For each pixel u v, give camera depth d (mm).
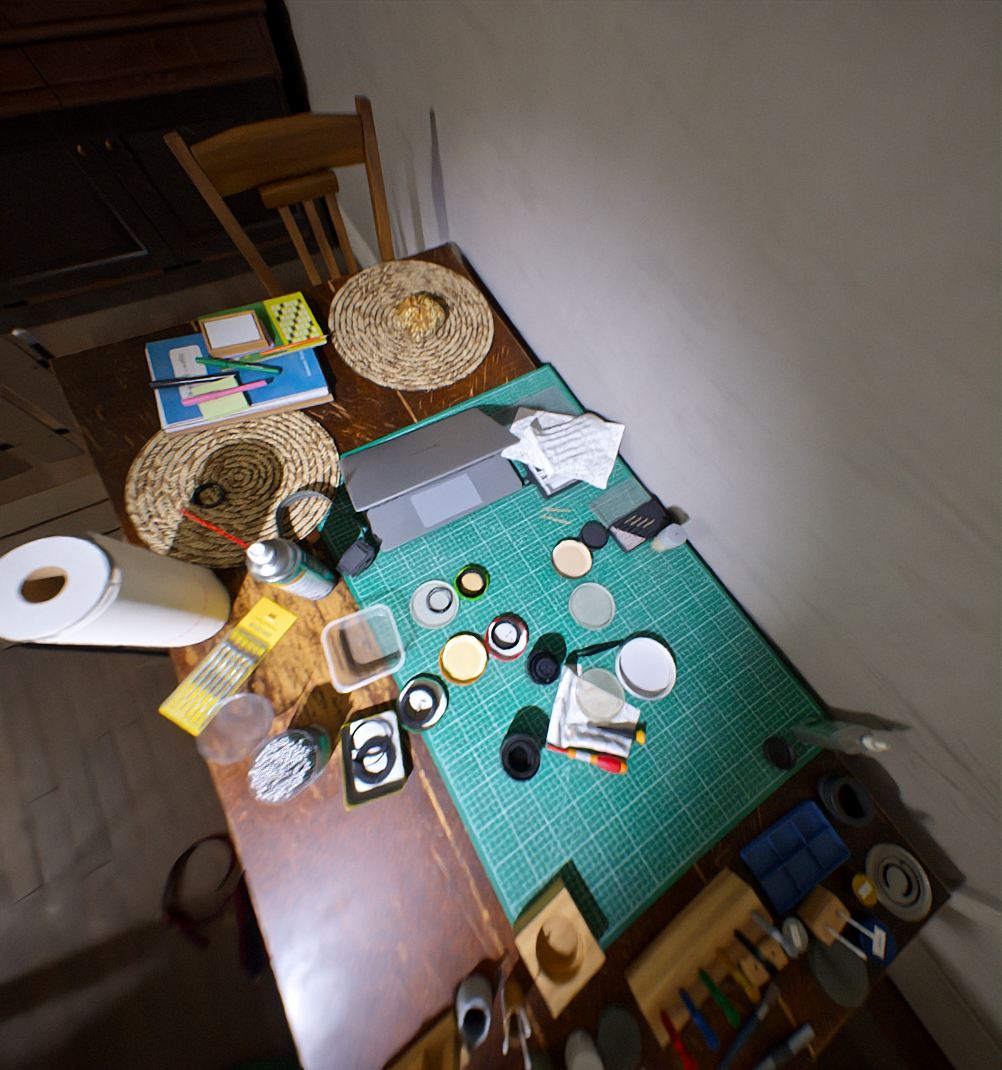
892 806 713
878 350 417
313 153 822
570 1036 542
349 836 585
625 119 527
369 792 601
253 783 528
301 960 541
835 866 623
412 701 643
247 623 662
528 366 895
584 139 590
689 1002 504
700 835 624
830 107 372
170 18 1192
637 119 514
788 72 385
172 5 1186
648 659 700
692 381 614
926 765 614
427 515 739
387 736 615
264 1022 1071
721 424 607
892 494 468
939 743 579
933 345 384
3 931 1087
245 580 685
